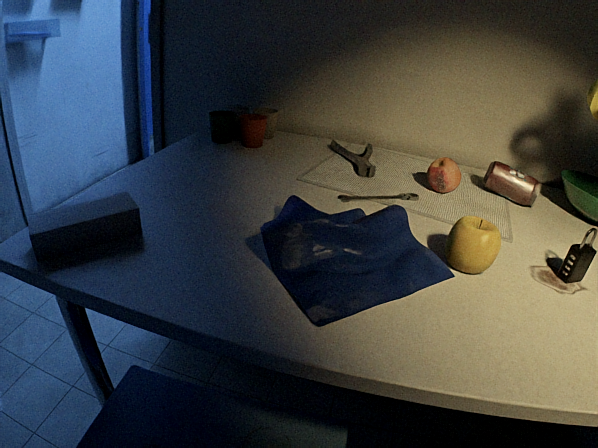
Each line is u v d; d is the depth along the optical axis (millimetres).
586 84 761
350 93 935
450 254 482
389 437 998
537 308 428
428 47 831
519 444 971
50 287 386
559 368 338
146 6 2030
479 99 859
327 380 336
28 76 1548
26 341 1109
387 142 974
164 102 1067
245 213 570
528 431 1012
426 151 959
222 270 440
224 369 1166
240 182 673
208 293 400
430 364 340
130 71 2357
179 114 1075
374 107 938
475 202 702
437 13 786
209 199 601
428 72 861
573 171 787
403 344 362
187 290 400
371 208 632
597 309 433
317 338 360
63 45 1711
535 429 1017
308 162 802
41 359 1059
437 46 825
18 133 1588
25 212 1562
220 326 359
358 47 873
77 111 1976
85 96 2006
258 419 549
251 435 522
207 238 497
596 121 794
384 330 378
